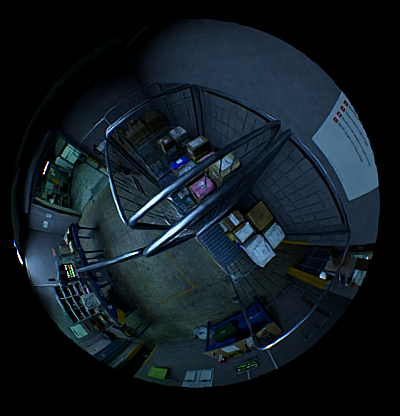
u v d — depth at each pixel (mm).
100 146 971
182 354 631
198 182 904
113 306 1076
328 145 172
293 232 816
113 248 2015
